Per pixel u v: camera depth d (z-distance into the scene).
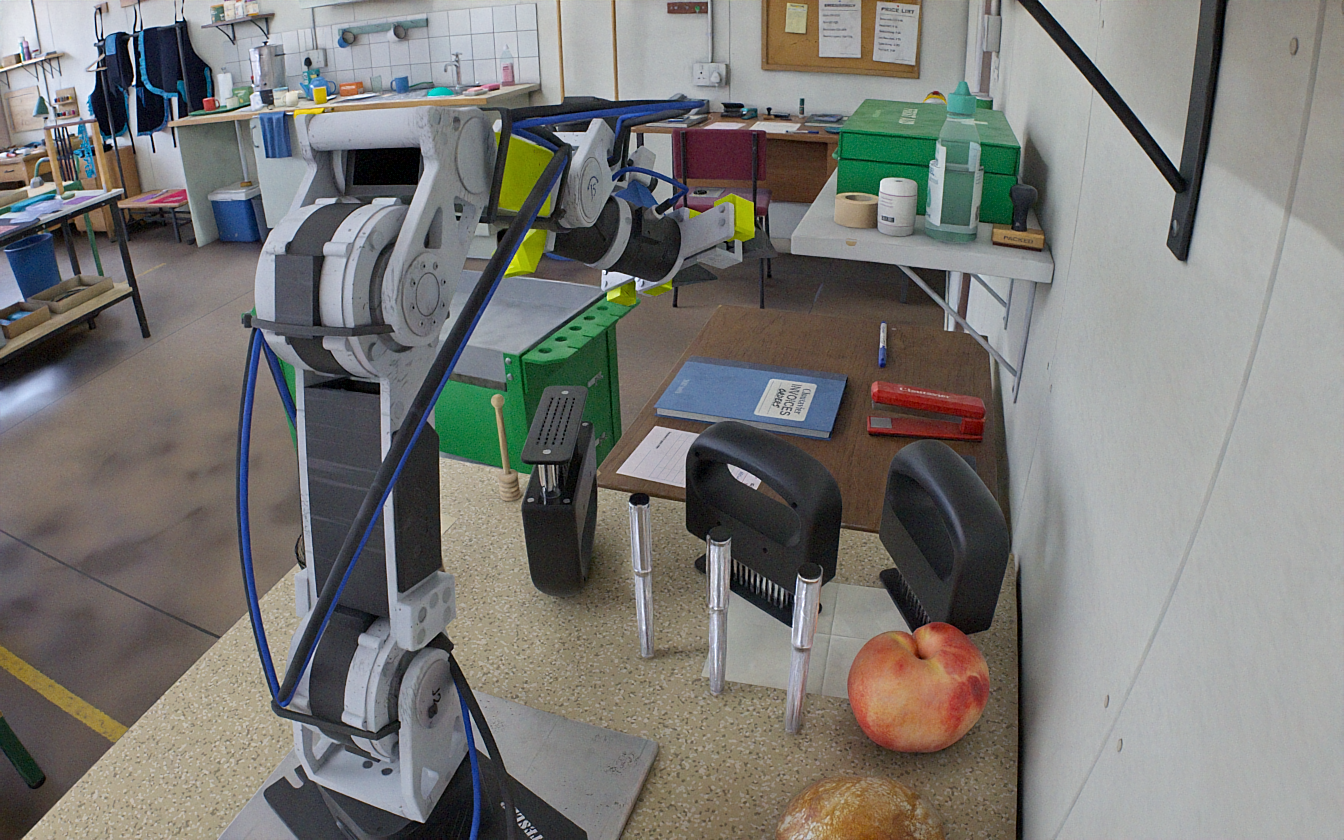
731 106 3.941
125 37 4.733
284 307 0.314
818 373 1.026
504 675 0.574
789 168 4.066
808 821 0.407
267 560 2.071
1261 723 0.184
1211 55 0.272
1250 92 0.242
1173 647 0.269
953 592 0.524
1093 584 0.411
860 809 0.398
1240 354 0.246
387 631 0.367
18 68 5.648
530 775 0.482
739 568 0.662
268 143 4.291
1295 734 0.164
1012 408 0.889
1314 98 0.190
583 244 0.580
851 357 1.095
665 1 3.915
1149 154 0.309
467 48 4.354
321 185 0.362
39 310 3.034
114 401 2.954
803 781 0.486
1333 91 0.178
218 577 1.996
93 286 3.310
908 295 3.755
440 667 0.383
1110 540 0.392
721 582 0.501
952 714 0.460
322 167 0.360
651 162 0.643
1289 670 0.176
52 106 5.549
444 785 0.396
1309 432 0.188
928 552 0.570
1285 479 0.200
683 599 0.649
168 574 1.996
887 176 0.808
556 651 0.597
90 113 5.266
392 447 0.283
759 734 0.523
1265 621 0.197
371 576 0.365
